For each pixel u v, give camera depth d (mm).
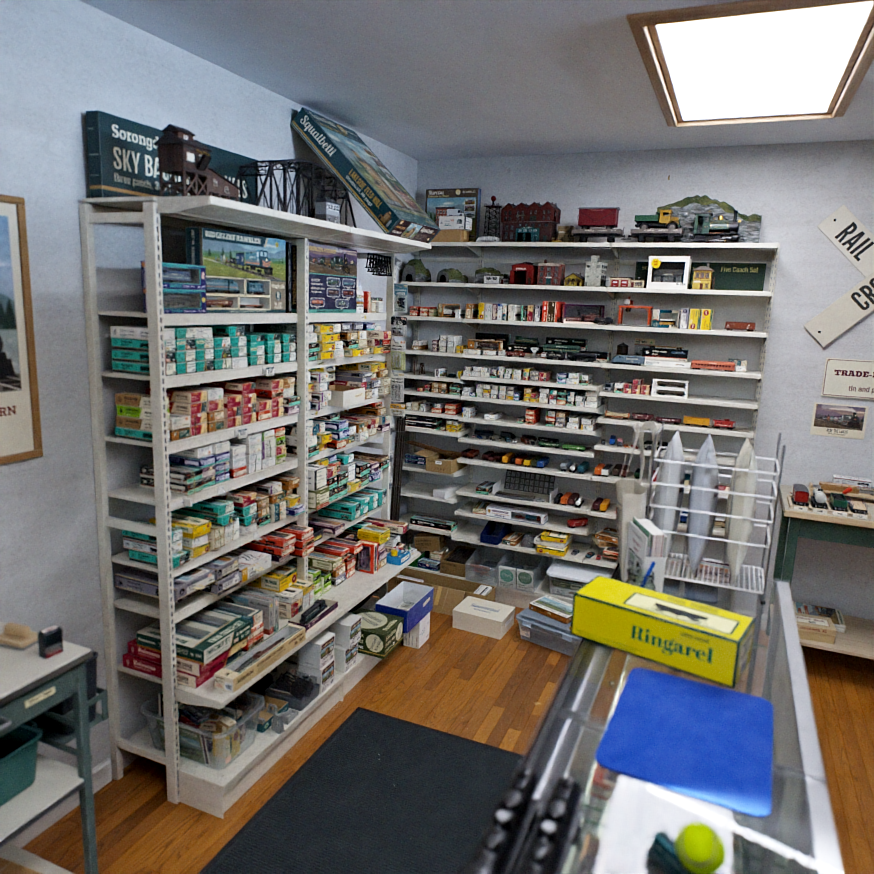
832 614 3678
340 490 3260
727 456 3772
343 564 3311
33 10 1986
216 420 2486
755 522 3903
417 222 3171
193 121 2592
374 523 3710
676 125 3194
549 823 1000
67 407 2229
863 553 3715
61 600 2288
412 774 2643
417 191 4373
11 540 2101
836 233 3520
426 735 2883
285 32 2306
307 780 2591
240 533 2694
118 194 2227
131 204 2185
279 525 2912
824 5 1899
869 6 1939
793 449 3767
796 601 3885
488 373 4114
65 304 2182
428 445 4479
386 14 2128
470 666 3452
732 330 3749
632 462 4116
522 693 3231
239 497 2664
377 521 3735
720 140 3543
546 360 3952
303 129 3102
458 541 4653
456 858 2255
